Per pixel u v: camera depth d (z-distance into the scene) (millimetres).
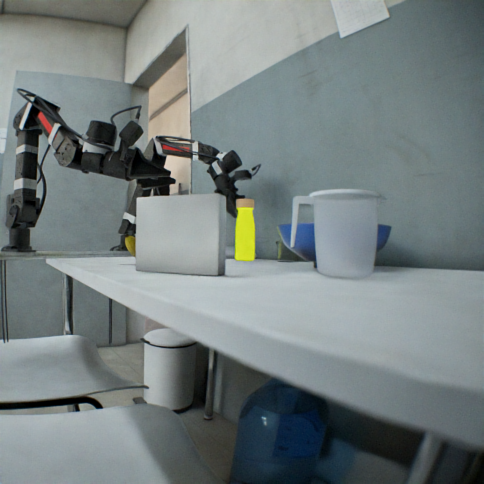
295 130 1078
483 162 466
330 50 876
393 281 394
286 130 1120
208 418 1394
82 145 754
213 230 520
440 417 76
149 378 1514
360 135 823
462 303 195
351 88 828
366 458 708
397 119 694
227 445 1167
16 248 892
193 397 1663
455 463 90
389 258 749
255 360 184
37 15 2519
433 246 619
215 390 1504
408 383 94
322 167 976
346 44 809
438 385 81
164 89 4360
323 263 470
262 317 213
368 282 396
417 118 632
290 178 1116
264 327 185
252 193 1315
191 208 538
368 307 225
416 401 88
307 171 1039
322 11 867
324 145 961
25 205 883
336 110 897
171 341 1476
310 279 460
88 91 2474
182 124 4489
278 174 1173
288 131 1111
